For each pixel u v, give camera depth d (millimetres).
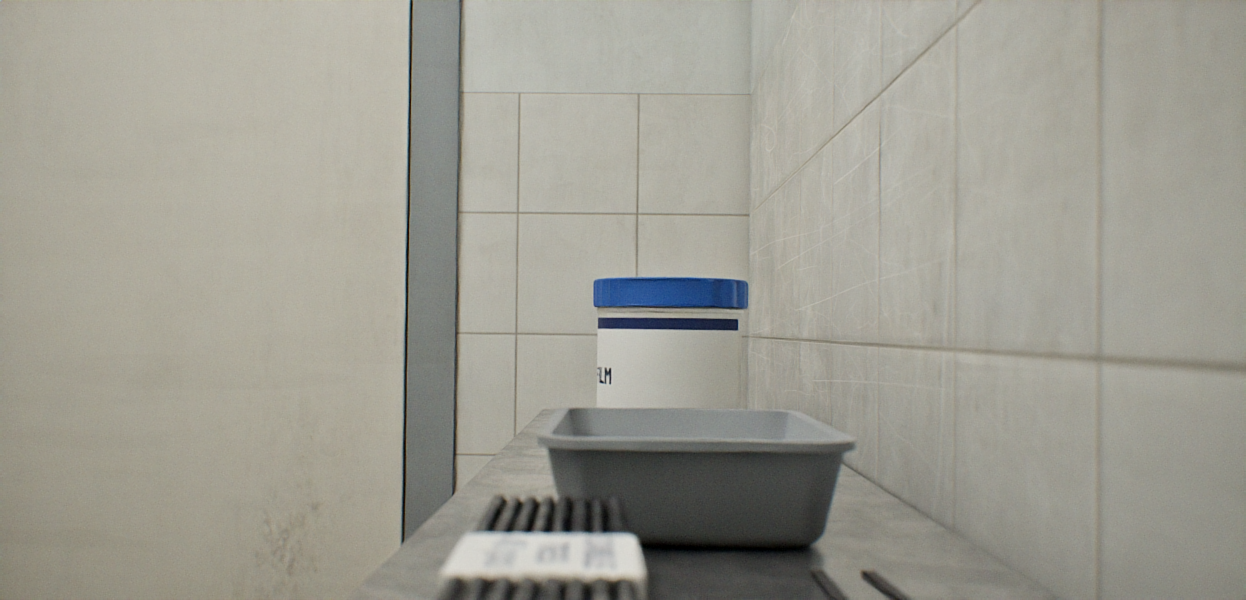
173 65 1345
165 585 1334
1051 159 383
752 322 1289
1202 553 280
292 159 1340
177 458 1336
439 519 493
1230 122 269
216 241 1340
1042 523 387
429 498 1327
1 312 1344
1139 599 313
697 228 1335
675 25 1340
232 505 1334
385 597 350
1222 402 271
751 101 1327
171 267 1341
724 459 423
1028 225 404
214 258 1340
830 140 803
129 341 1340
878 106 649
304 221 1338
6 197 1347
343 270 1336
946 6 512
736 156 1336
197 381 1337
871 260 663
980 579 386
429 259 1332
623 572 267
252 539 1332
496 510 361
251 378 1336
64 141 1347
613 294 677
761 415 581
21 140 1348
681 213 1336
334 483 1331
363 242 1336
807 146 906
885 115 631
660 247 1336
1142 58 315
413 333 1331
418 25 1337
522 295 1339
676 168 1337
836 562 412
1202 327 281
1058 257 375
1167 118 300
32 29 1350
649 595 357
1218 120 274
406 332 1340
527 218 1340
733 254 1334
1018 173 415
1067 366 367
